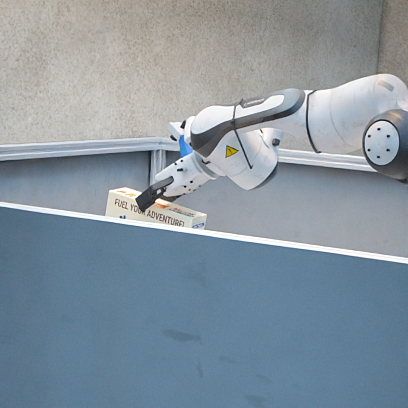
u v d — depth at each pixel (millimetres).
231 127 1999
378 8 4184
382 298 1245
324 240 2835
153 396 1415
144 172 2986
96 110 2794
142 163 2968
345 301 1267
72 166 2687
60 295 1450
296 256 1283
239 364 1343
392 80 1842
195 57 3147
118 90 2859
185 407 1396
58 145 2566
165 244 1364
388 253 2756
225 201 2944
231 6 3266
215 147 2037
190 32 3102
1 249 1486
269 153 2087
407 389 1250
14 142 2549
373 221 2759
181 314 1372
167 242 1362
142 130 2984
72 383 1470
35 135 2608
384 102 1828
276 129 2104
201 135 2034
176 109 3110
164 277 1373
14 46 2492
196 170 2207
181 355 1384
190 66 3132
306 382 1309
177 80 3088
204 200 2973
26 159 2528
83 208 2758
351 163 2726
